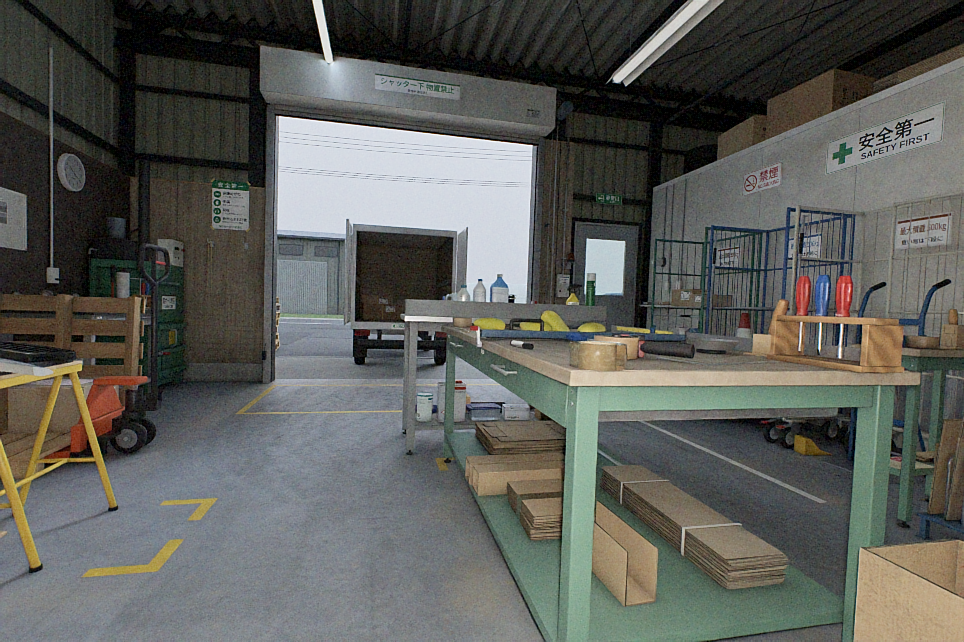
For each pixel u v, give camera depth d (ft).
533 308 9.627
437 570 5.289
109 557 5.321
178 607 4.506
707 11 9.161
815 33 16.180
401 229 21.327
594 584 4.116
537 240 18.696
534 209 18.938
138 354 10.697
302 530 6.103
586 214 19.962
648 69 18.514
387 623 4.383
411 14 15.760
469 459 6.469
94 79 14.579
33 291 11.538
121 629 4.183
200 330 16.486
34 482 7.341
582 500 3.121
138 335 10.675
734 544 4.369
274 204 16.826
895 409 10.154
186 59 16.313
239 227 16.599
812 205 12.610
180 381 16.235
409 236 23.295
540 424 8.670
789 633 4.438
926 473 6.979
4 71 11.175
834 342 11.906
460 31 16.885
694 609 3.815
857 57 16.992
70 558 5.274
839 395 3.598
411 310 9.087
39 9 12.175
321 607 4.579
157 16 15.774
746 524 6.732
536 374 3.874
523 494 5.395
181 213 16.182
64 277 12.662
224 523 6.219
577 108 19.170
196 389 15.207
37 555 5.038
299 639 4.136
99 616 4.342
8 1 11.172
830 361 3.683
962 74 9.412
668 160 20.683
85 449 8.320
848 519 7.021
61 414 8.810
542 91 17.289
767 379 3.278
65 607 4.450
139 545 5.599
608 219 20.194
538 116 17.300
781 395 3.481
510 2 15.225
